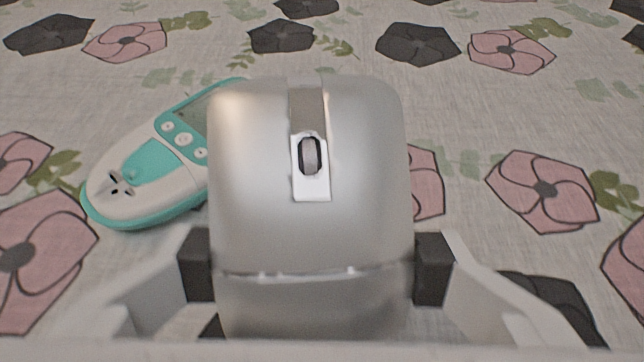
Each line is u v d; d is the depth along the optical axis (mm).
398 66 284
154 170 183
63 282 169
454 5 352
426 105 252
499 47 301
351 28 325
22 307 162
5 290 167
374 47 303
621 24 324
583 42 305
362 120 98
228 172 94
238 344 59
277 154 94
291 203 91
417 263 96
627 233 184
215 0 364
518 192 202
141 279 82
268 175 92
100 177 182
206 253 92
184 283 95
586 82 268
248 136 96
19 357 56
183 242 96
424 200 198
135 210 169
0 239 185
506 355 58
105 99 259
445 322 156
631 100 254
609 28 320
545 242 181
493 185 205
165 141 197
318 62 289
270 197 91
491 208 195
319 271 89
